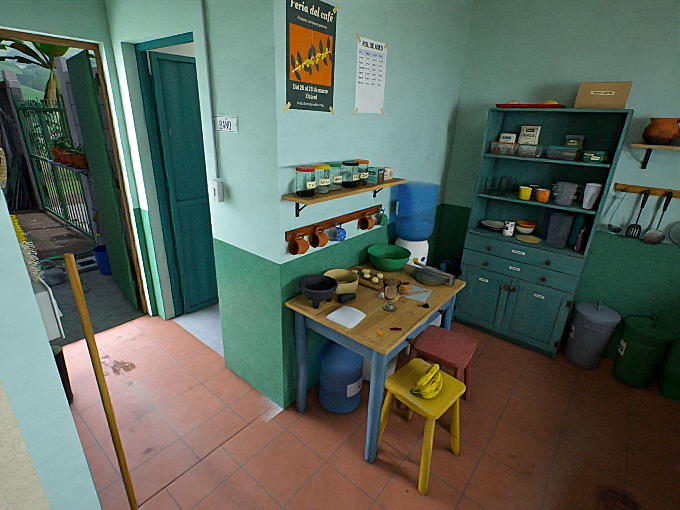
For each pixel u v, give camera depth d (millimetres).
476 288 2857
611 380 2448
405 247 2431
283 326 1905
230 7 1519
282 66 1470
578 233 2411
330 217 1980
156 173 2575
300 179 1721
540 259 2489
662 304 2403
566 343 2845
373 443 1738
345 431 1975
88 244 4551
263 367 2129
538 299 2575
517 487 1705
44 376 645
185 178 2726
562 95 2457
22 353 610
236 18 1513
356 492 1655
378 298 1903
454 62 2662
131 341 2676
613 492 1696
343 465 1782
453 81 2731
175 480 1680
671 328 2287
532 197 2607
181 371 2386
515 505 1624
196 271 3012
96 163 2918
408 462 1809
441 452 1871
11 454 636
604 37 2244
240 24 1507
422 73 2346
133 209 2668
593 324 2425
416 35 2176
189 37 1889
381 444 1904
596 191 2249
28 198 5934
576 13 2300
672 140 2065
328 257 2059
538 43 2468
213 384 2282
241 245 1942
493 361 2599
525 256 2548
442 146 2880
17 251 569
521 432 2009
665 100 2143
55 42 2154
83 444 1843
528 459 1849
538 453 1885
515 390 2324
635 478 1769
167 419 2010
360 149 2034
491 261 2714
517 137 2693
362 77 1882
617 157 2094
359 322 1673
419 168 2665
